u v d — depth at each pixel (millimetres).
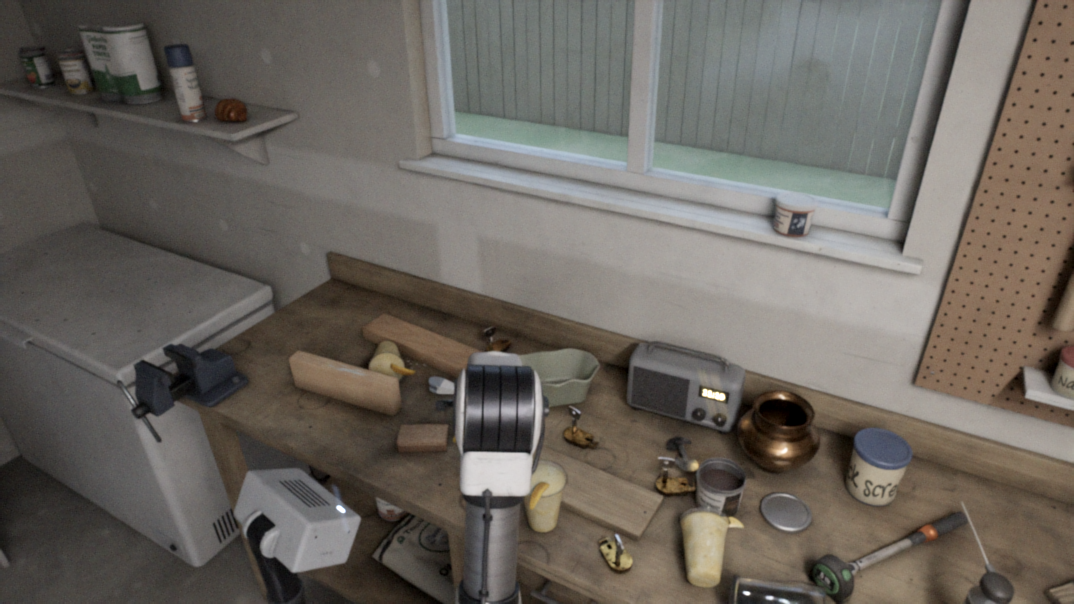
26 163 2638
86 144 2699
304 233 2266
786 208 1410
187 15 2074
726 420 1548
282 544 881
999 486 1440
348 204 2097
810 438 1426
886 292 1411
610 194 1645
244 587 2314
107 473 2342
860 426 1552
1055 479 1385
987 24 1126
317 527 871
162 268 2429
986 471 1451
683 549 1321
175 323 2117
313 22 1841
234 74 2088
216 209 2454
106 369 1927
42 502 2647
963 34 1149
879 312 1437
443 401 1233
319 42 1863
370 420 1657
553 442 1583
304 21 1855
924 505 1400
